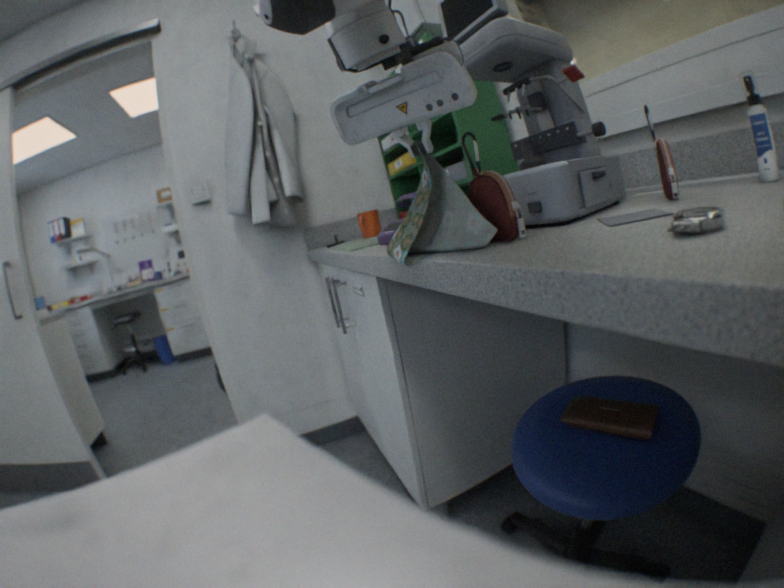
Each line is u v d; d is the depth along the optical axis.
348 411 1.460
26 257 3.150
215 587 0.056
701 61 0.300
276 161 1.273
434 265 0.392
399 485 1.039
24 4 0.866
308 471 0.107
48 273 3.260
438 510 0.821
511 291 0.265
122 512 0.086
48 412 1.079
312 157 1.402
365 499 0.087
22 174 2.658
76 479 1.096
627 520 0.485
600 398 0.417
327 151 1.416
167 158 1.261
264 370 1.371
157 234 3.600
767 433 0.198
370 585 0.054
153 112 2.761
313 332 1.417
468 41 0.449
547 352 0.846
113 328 3.145
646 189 0.513
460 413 0.776
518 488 0.826
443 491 0.778
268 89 1.286
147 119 2.854
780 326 0.050
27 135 2.019
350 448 1.351
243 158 1.179
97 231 3.428
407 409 0.741
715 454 0.334
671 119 0.425
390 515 0.077
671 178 0.295
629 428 0.323
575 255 0.227
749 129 0.240
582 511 0.271
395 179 1.434
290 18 0.250
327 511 0.084
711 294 0.093
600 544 0.468
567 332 0.891
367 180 1.459
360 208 1.454
